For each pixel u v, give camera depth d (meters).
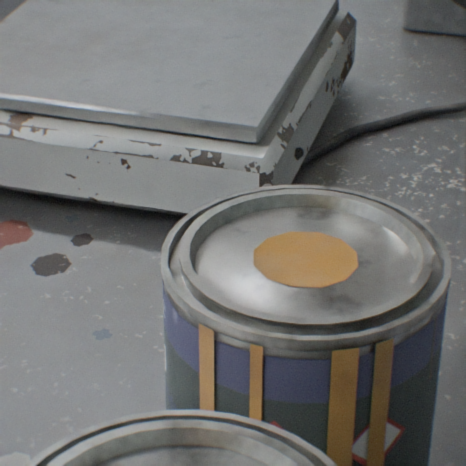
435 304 0.405
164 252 0.429
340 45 0.779
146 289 0.621
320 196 0.462
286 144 0.662
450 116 0.794
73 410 0.540
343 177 0.723
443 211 0.690
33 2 0.794
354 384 0.396
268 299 0.409
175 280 0.421
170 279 0.414
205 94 0.674
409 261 0.430
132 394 0.549
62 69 0.703
